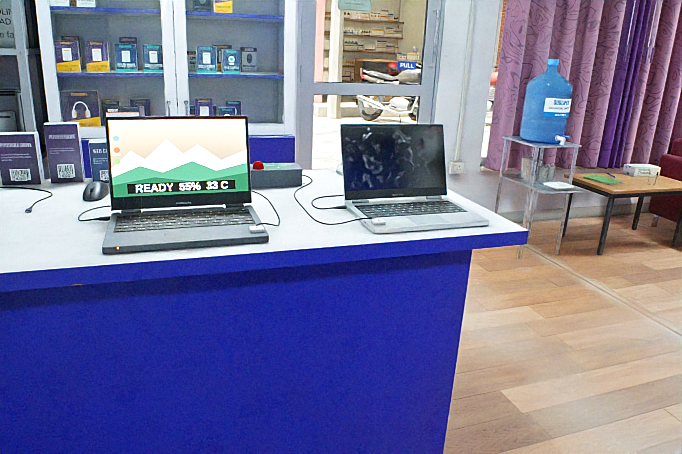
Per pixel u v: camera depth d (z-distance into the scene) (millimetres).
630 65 3558
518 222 3916
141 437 1165
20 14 2167
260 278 1132
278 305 1168
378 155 1350
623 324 2438
